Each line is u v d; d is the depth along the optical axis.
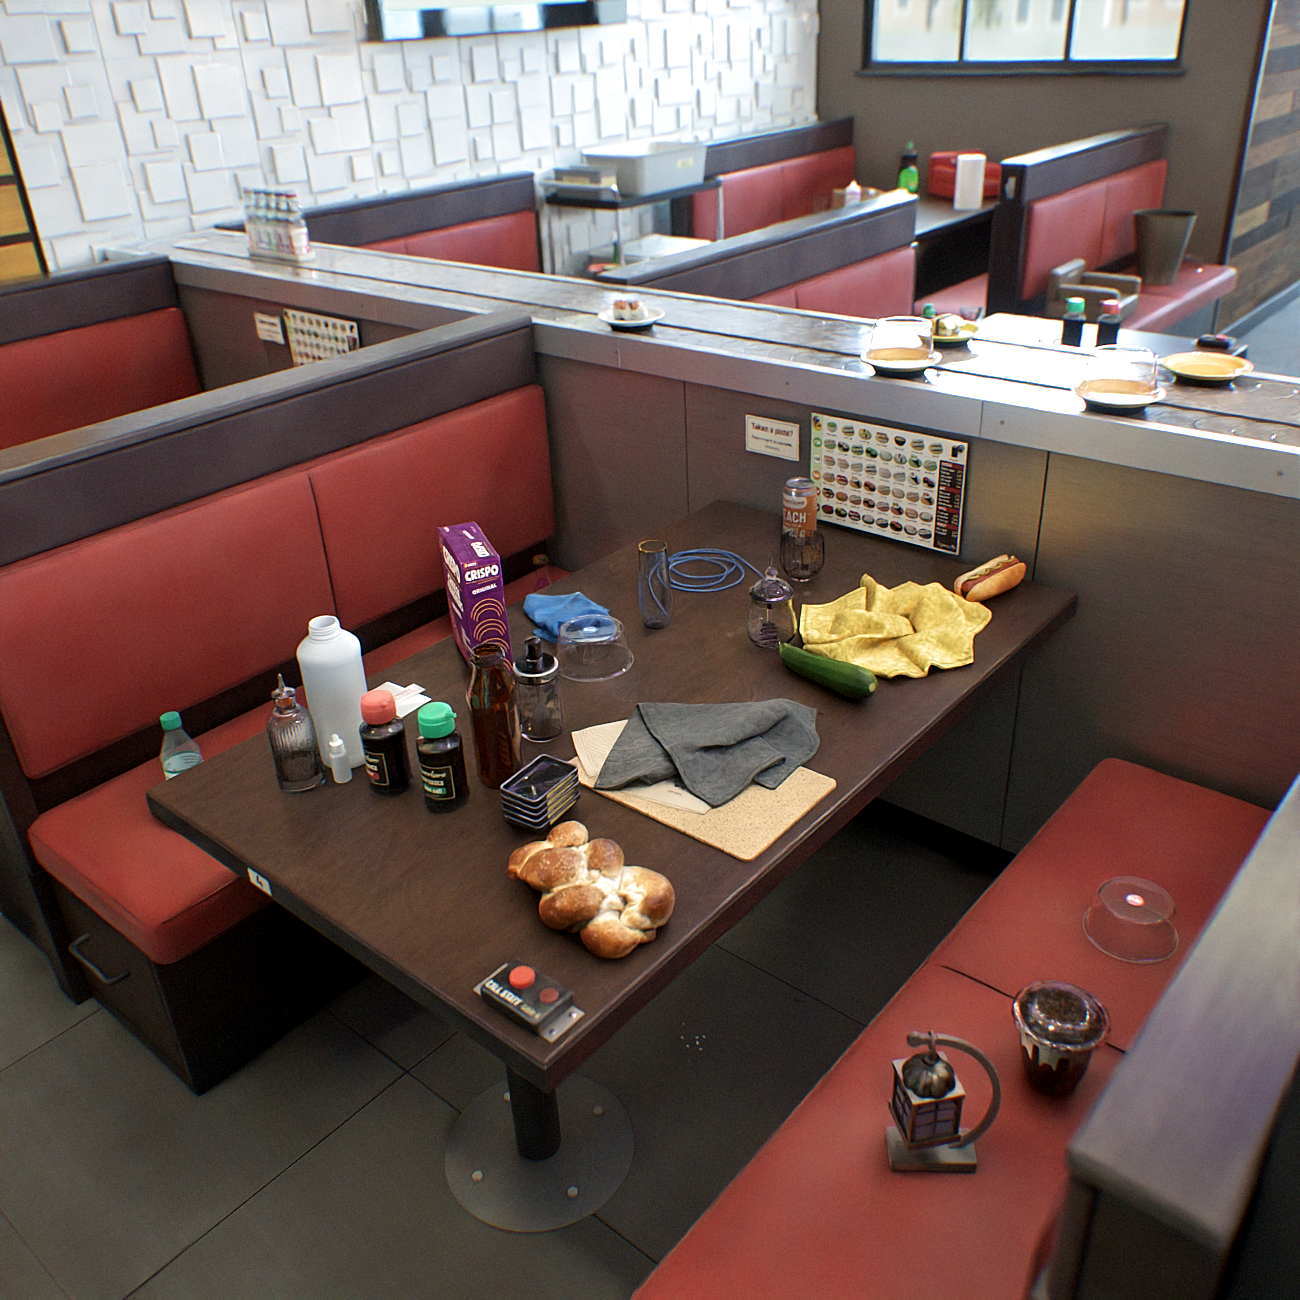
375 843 1.544
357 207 4.449
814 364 2.313
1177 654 2.024
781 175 6.170
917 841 2.652
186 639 2.214
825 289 3.657
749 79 6.188
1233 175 5.473
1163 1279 0.707
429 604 2.741
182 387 3.747
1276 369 5.664
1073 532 2.060
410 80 4.639
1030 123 5.970
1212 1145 0.712
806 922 2.448
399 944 1.375
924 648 1.879
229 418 2.197
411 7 4.431
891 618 1.937
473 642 1.862
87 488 2.027
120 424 2.103
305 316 3.289
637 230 5.876
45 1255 1.860
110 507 2.068
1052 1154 1.412
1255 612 1.908
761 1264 1.306
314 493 2.345
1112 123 5.721
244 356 3.608
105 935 2.097
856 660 1.883
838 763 1.656
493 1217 1.875
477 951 1.359
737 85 6.129
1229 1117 0.729
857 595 2.025
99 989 2.284
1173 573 1.972
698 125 5.989
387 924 1.406
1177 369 2.109
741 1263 1.308
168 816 1.655
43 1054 2.226
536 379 2.799
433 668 1.947
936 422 2.136
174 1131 2.057
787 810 1.558
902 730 1.722
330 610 2.456
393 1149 2.004
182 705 2.257
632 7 5.406
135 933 1.912
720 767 1.627
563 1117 2.032
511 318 2.683
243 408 2.208
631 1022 2.229
